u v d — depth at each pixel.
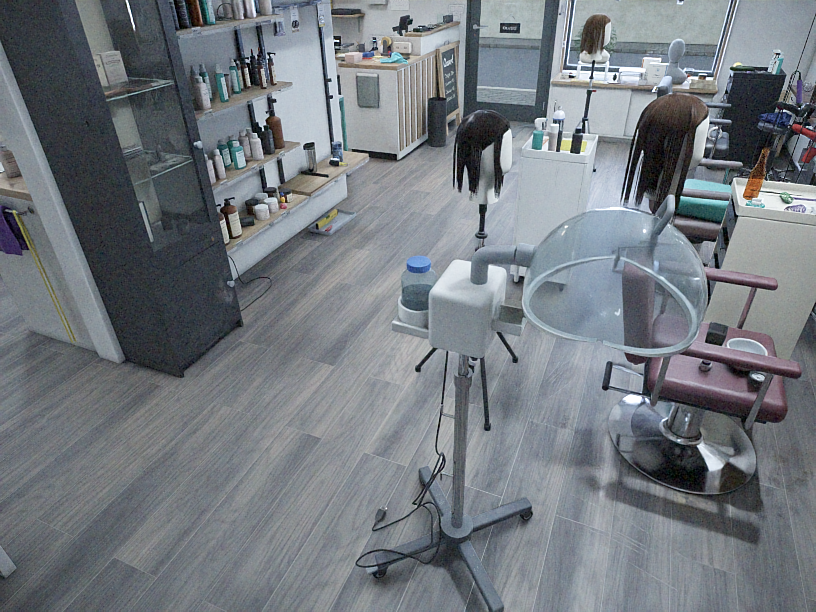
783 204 2.336
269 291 3.386
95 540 1.955
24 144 2.200
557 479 2.143
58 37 1.884
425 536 1.839
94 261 2.485
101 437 2.376
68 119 2.074
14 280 2.853
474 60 6.445
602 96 5.659
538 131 2.926
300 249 3.863
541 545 1.906
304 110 3.855
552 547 1.899
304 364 2.775
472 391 2.581
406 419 2.434
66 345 2.950
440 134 5.760
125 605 1.756
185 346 2.677
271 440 2.343
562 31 5.923
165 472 2.208
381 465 2.218
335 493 2.106
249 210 3.339
